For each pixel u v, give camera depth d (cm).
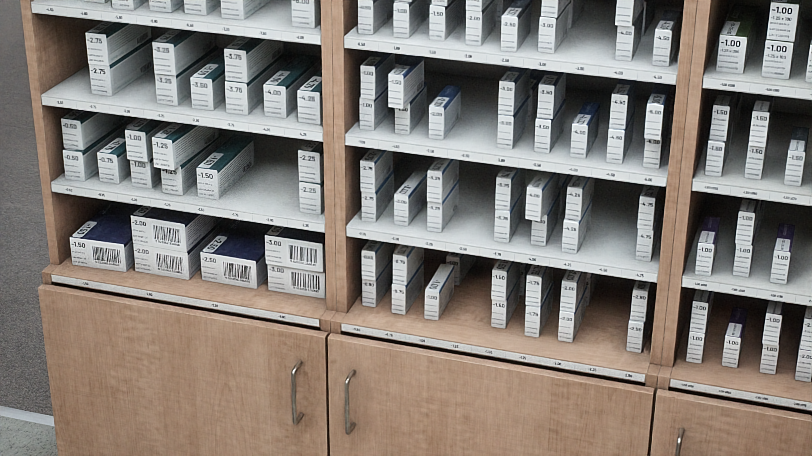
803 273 216.0
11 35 566.9
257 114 230.1
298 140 262.0
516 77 215.1
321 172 231.2
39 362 343.8
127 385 251.4
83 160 243.2
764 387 216.7
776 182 207.2
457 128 225.2
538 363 225.4
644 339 227.0
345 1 214.3
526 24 214.1
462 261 245.2
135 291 244.5
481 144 219.4
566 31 216.5
